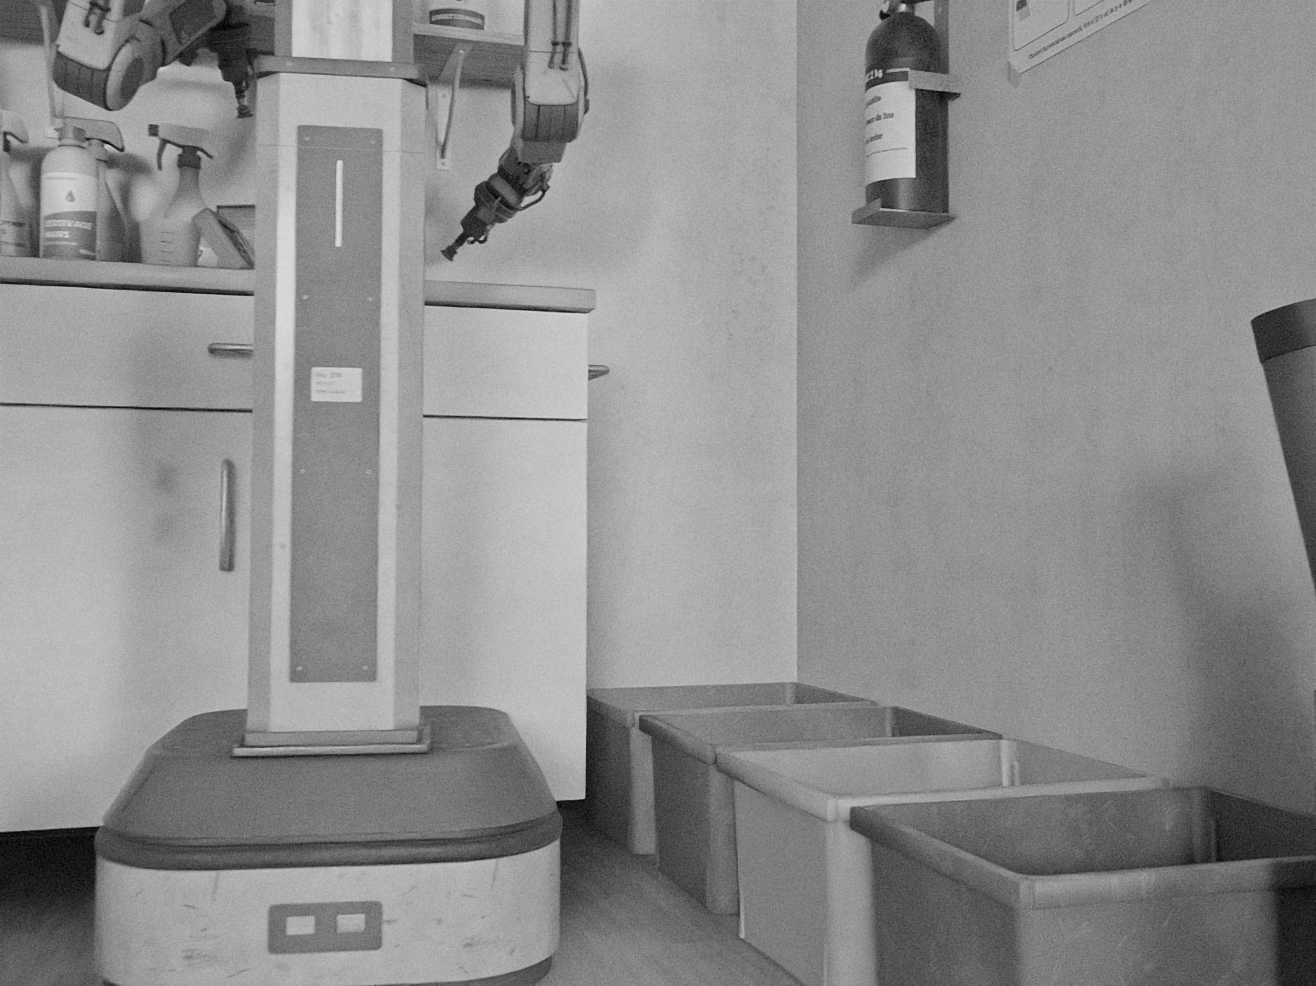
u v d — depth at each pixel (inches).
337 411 52.67
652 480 96.62
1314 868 44.50
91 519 68.60
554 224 95.20
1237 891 43.66
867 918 54.93
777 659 98.92
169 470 69.78
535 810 53.38
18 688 67.32
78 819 67.91
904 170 77.85
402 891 50.48
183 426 70.06
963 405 78.14
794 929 58.11
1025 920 42.22
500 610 74.56
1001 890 42.36
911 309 84.08
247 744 51.66
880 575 87.34
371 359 52.94
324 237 52.86
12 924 65.90
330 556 52.42
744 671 98.14
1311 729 53.32
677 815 73.00
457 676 73.73
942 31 80.82
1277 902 44.57
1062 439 69.08
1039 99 71.49
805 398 98.67
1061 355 69.28
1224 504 58.06
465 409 74.40
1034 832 54.32
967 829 53.51
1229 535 57.75
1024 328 72.45
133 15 66.71
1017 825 54.13
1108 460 65.55
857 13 91.76
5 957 60.86
